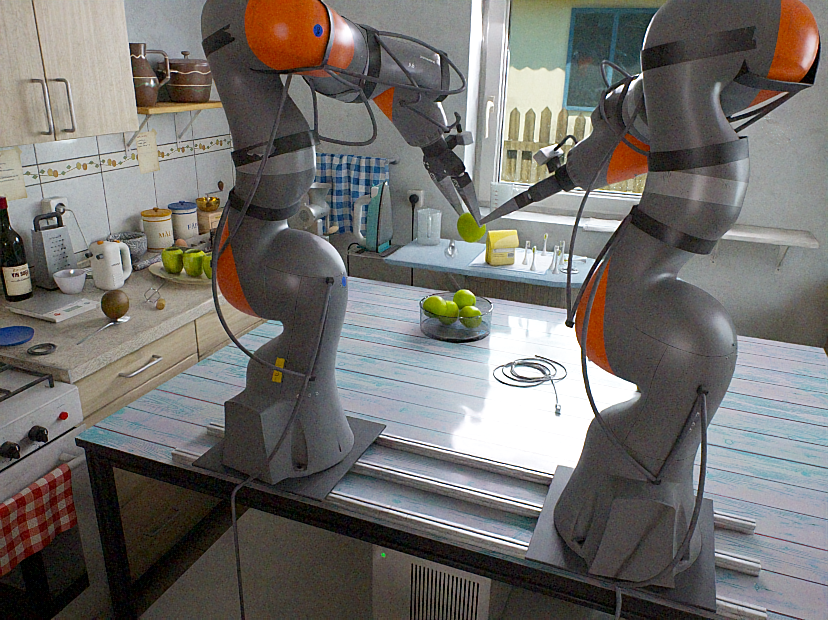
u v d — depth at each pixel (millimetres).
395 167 2863
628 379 1003
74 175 2222
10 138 1647
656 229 939
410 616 1618
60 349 1677
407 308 2181
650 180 955
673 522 972
